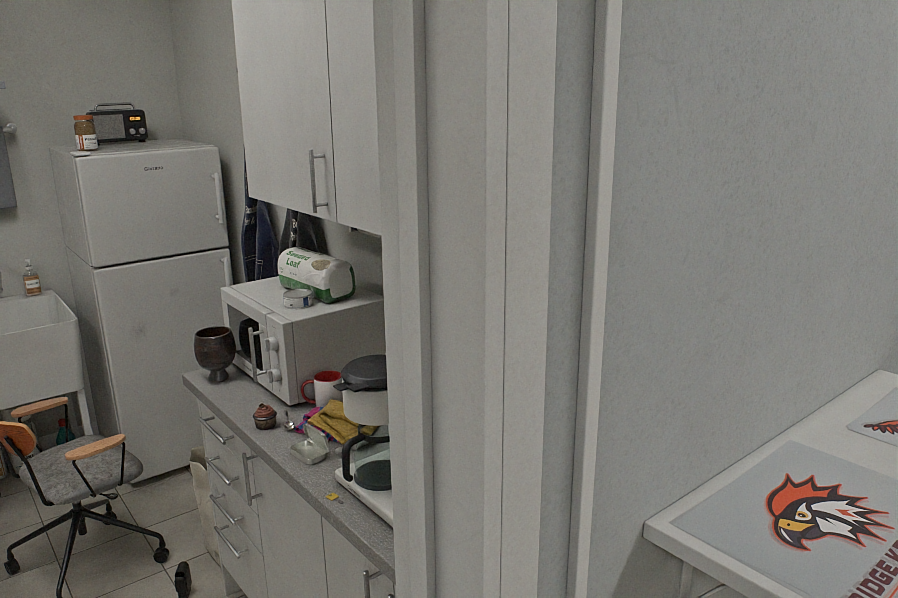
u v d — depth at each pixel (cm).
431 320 60.3
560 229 59.5
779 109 78.4
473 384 57.4
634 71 60.9
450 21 50.9
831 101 86.2
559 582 72.1
